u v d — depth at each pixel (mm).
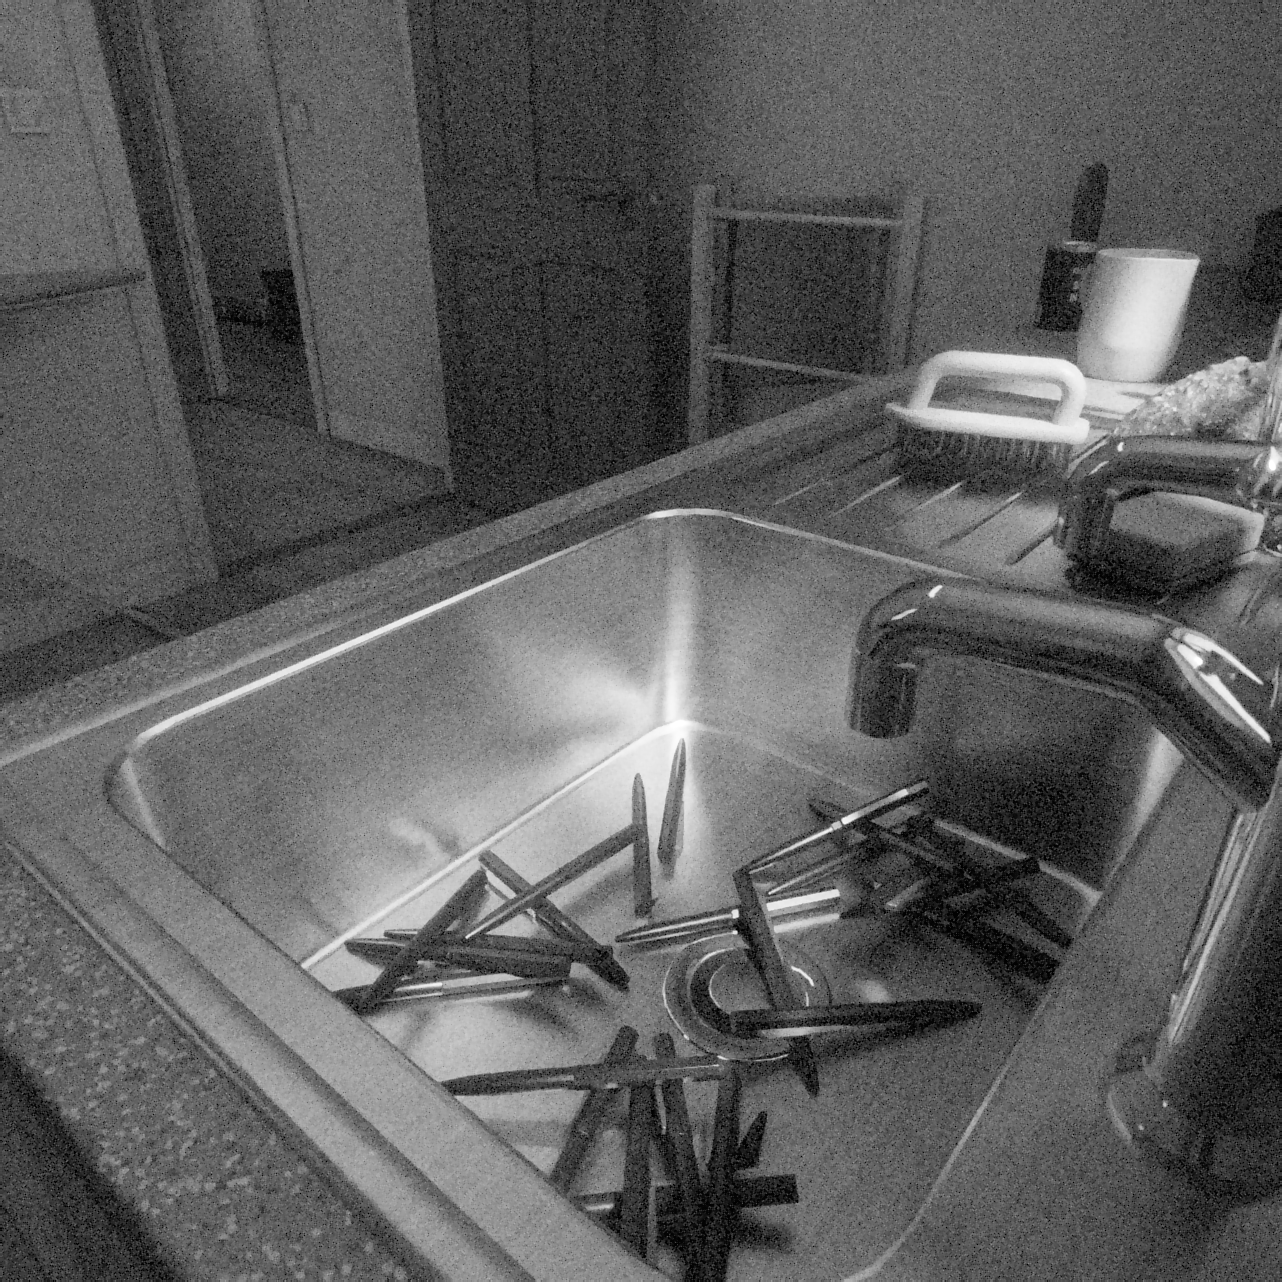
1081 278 1116
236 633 539
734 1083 465
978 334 2264
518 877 599
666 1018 515
